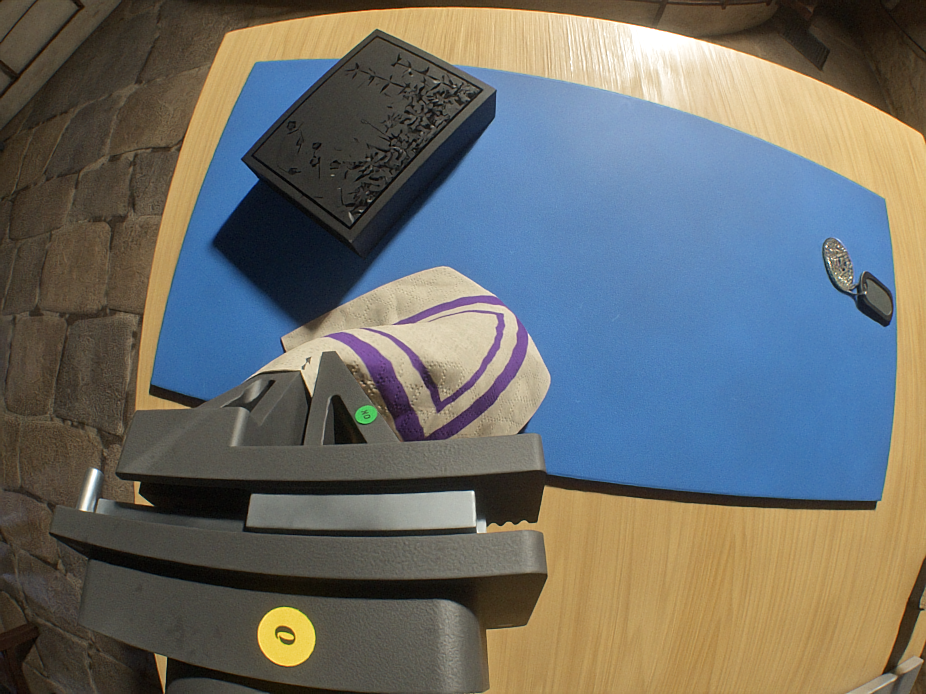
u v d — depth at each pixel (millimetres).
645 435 251
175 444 80
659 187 269
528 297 262
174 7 1181
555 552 249
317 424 113
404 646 60
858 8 1033
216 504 85
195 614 61
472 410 194
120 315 1028
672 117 276
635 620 241
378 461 77
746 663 232
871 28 1007
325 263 268
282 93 285
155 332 270
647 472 249
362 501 75
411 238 268
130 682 888
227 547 67
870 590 232
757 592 239
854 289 258
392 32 294
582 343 259
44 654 888
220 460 78
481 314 231
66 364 1013
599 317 260
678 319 259
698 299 260
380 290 264
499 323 226
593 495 252
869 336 254
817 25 1118
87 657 897
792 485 244
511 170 272
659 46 289
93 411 994
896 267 264
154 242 1047
